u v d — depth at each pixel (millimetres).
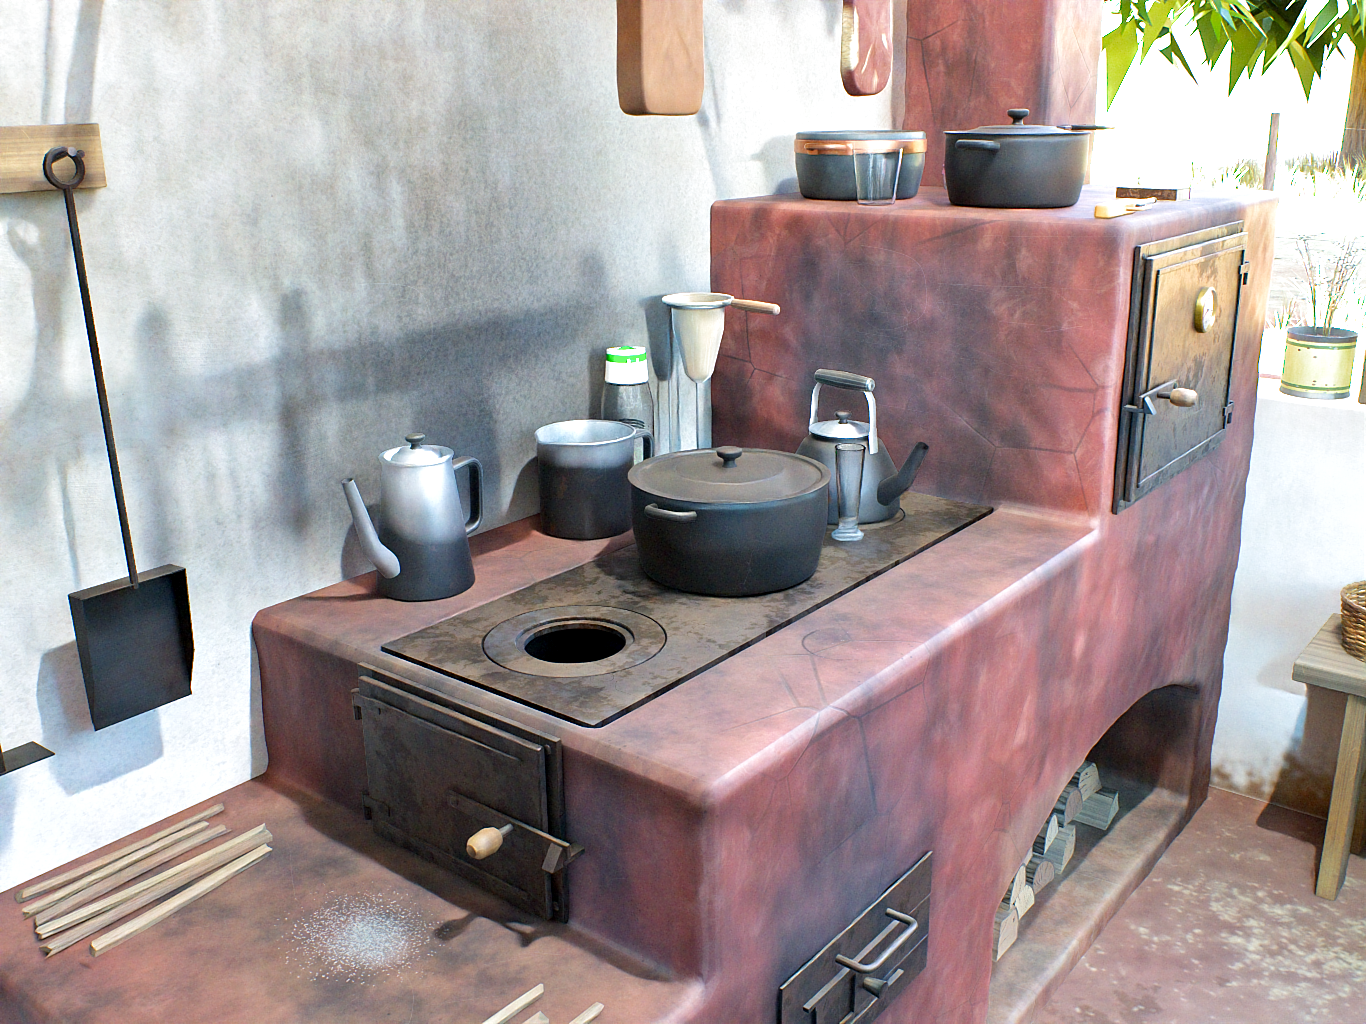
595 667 1447
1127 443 1884
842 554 1797
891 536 1868
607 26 1925
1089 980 2148
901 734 1481
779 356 2180
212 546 1556
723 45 2146
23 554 1375
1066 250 1830
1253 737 2668
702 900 1231
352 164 1616
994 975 2088
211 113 1455
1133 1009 2077
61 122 1325
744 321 2209
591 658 1782
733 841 1239
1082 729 1992
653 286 2116
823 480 1674
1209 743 2642
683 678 1423
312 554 1675
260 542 1609
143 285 1428
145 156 1403
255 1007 1234
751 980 1307
